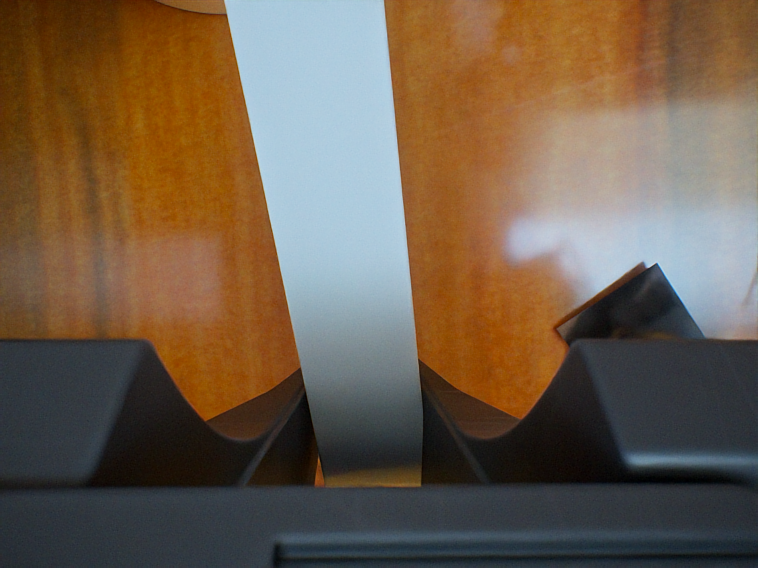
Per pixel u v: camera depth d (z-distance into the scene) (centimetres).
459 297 32.5
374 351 11.2
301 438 11.4
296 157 9.4
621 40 29.7
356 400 11.6
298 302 10.5
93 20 36.5
